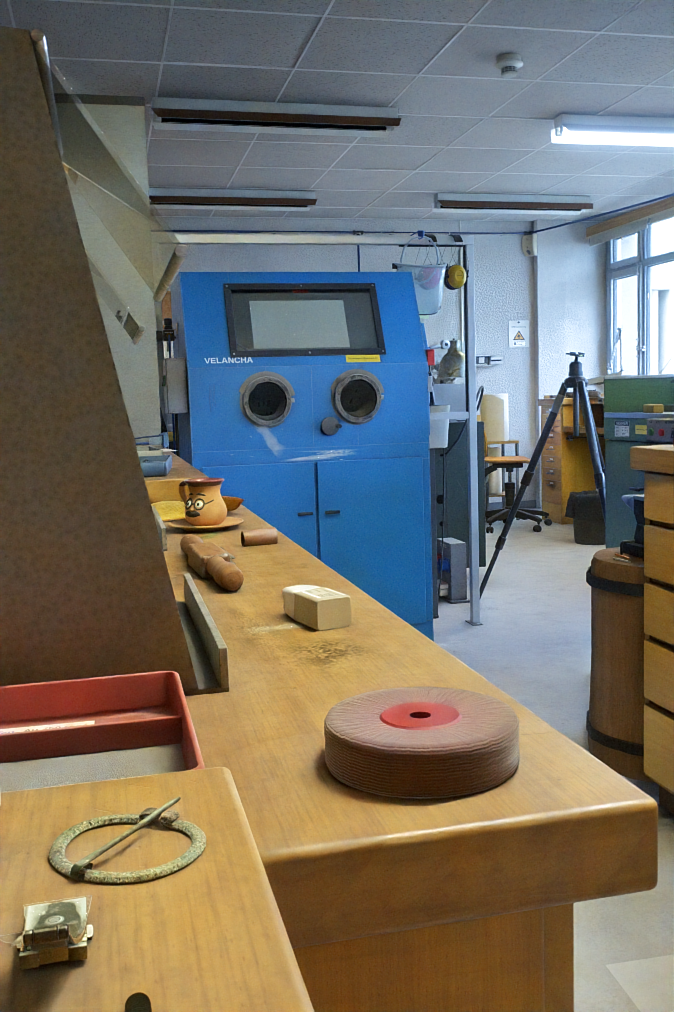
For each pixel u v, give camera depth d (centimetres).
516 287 857.7
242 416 355.1
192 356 350.8
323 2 369.1
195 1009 22.5
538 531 726.2
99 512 60.8
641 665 257.8
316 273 373.1
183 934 25.7
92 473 60.5
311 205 710.3
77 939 23.5
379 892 42.2
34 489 59.8
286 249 807.6
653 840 45.2
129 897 27.7
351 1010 44.6
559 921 47.2
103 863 29.8
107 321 328.4
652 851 45.2
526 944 46.4
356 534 367.8
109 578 61.4
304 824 43.7
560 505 766.0
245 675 67.6
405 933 44.9
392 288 377.6
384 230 825.3
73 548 60.7
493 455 799.4
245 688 64.6
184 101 479.2
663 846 223.0
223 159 603.9
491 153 610.0
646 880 45.3
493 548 658.3
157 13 374.6
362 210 782.2
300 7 373.2
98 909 27.1
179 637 62.8
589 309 875.8
